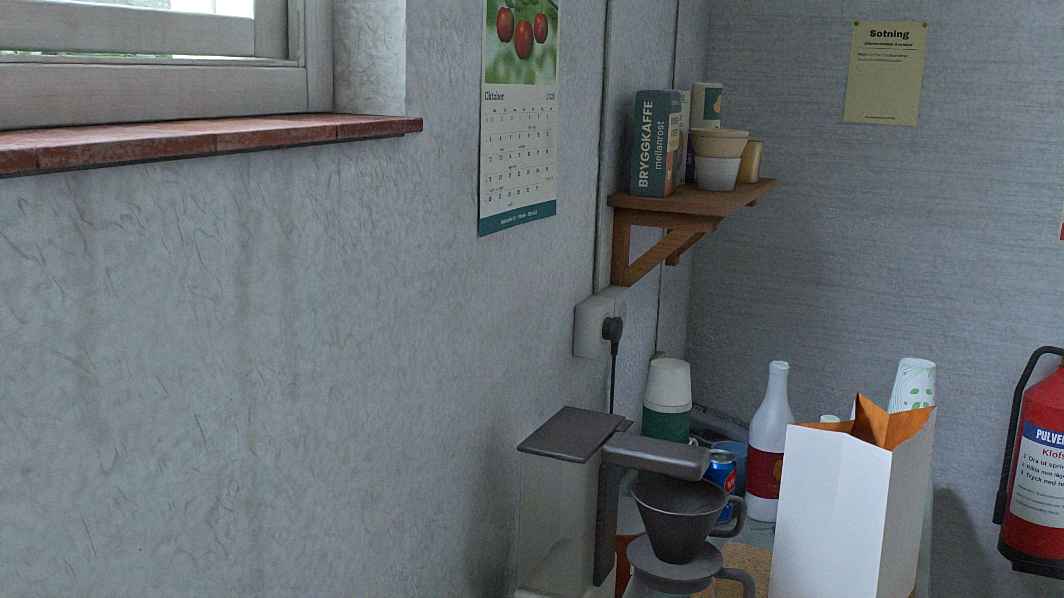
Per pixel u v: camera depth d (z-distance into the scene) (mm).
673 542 1130
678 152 1705
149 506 685
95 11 710
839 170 2034
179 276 686
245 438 778
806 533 1295
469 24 1050
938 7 1893
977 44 1879
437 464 1112
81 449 621
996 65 1874
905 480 1263
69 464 613
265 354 790
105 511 647
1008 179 1908
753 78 2065
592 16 1403
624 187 1652
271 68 881
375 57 949
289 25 915
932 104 1935
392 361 986
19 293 563
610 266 1633
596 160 1499
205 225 704
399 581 1059
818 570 1292
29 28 659
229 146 686
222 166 713
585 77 1408
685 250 1960
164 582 709
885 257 2033
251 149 742
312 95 943
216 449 747
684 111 1707
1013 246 1929
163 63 759
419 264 1014
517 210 1233
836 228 2061
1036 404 1843
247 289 758
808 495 1286
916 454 1283
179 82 775
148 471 680
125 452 658
